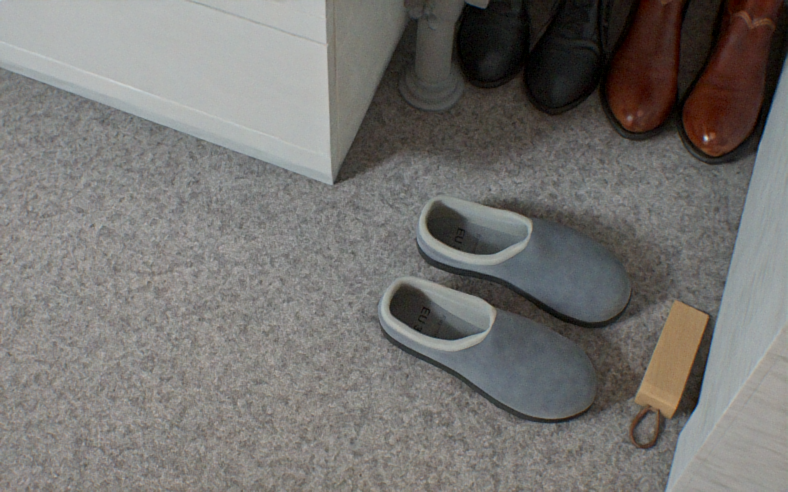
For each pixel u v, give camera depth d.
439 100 1.387
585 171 1.343
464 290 1.265
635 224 1.304
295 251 1.296
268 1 1.009
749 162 1.345
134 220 1.322
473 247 1.279
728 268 1.272
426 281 1.213
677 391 1.168
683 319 1.232
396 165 1.353
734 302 1.152
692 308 1.244
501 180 1.339
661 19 1.356
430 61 1.344
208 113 1.199
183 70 1.153
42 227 1.320
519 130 1.376
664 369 1.185
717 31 1.409
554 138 1.369
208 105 1.187
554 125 1.378
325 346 1.234
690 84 1.392
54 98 1.416
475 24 1.404
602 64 1.412
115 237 1.311
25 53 1.257
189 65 1.141
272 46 1.058
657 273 1.271
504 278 1.252
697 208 1.314
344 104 1.149
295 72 1.076
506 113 1.389
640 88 1.346
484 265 1.229
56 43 1.213
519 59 1.405
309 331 1.244
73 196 1.341
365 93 1.224
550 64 1.366
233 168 1.356
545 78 1.360
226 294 1.269
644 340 1.229
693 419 1.108
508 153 1.359
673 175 1.338
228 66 1.114
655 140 1.364
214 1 1.040
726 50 1.340
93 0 1.119
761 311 0.922
